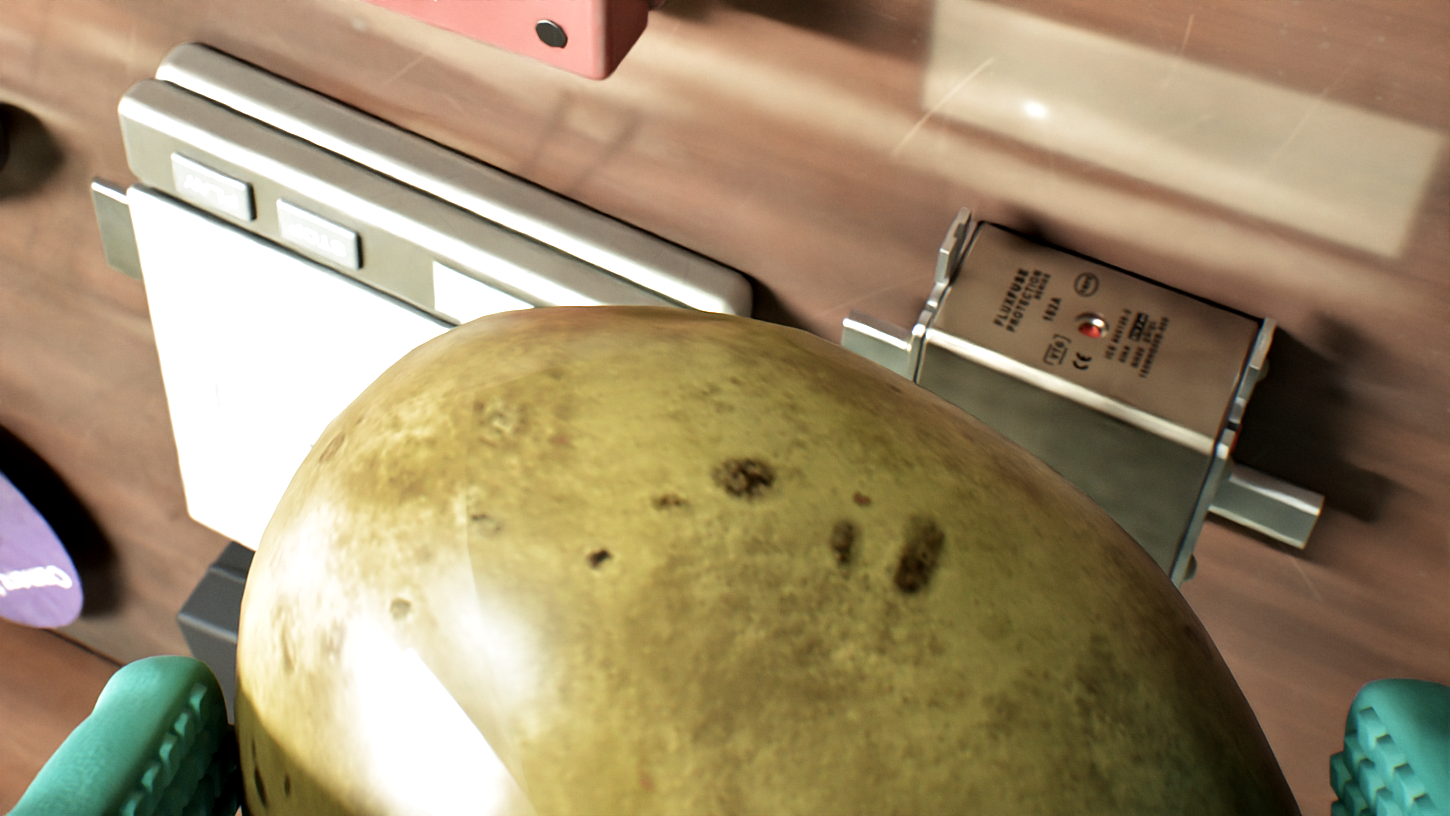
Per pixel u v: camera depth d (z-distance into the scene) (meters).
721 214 0.370
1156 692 0.130
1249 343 0.314
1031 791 0.120
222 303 0.435
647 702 0.117
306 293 0.413
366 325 0.409
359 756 0.123
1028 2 0.300
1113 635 0.131
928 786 0.119
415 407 0.132
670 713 0.117
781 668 0.120
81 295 0.528
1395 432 0.321
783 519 0.125
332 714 0.125
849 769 0.118
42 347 0.561
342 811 0.123
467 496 0.125
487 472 0.126
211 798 0.139
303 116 0.403
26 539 0.624
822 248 0.362
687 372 0.132
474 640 0.120
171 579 0.623
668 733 0.117
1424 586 0.340
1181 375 0.309
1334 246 0.302
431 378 0.135
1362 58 0.278
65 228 0.507
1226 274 0.316
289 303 0.420
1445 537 0.330
